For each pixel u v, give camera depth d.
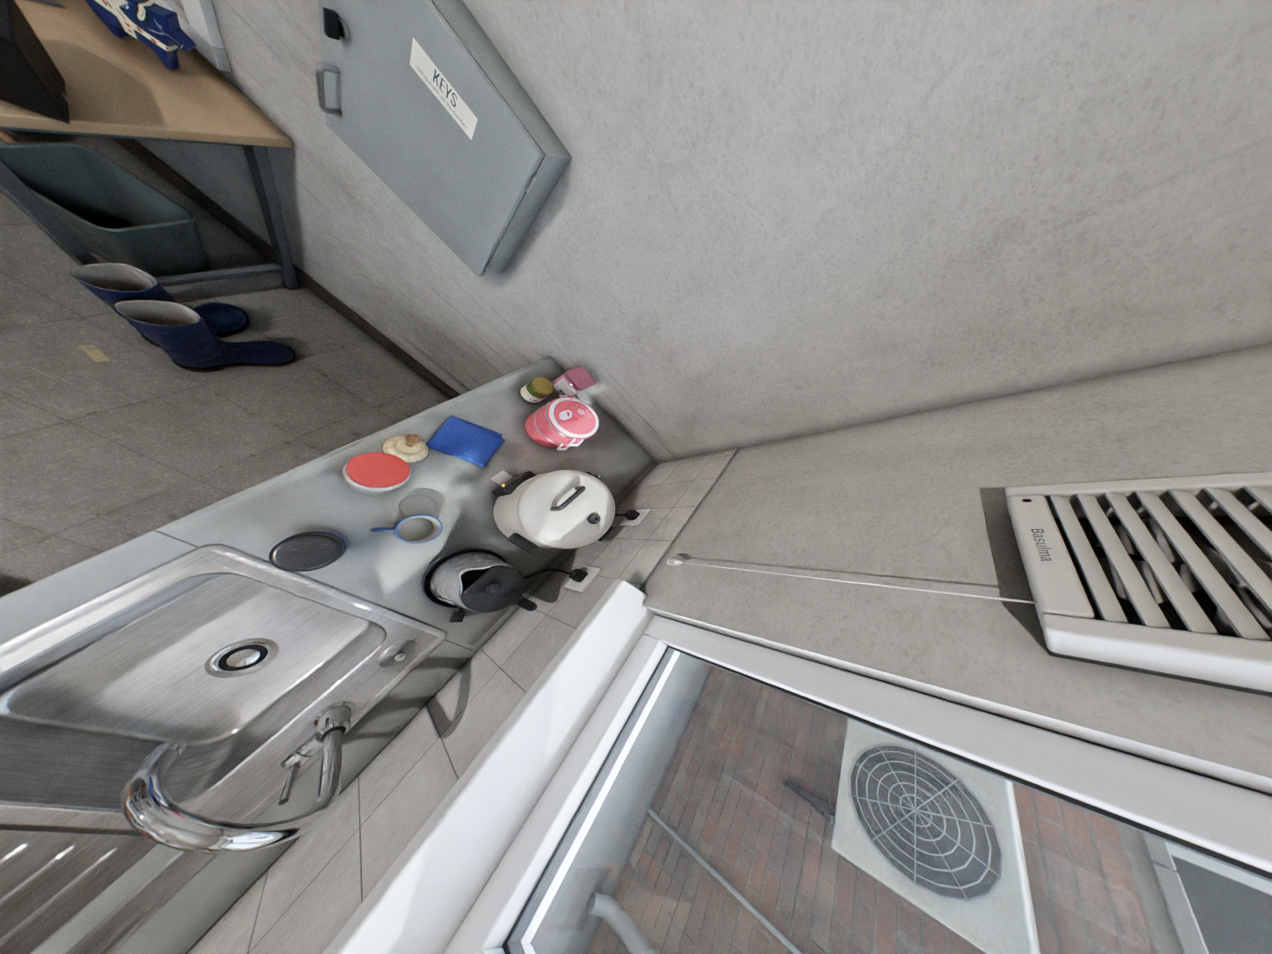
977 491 0.474
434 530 0.729
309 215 0.963
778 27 0.395
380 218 0.869
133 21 0.599
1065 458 0.449
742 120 0.469
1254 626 0.217
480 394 0.875
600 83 0.495
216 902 0.490
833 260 0.559
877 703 0.355
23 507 0.839
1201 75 0.323
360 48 0.516
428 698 0.699
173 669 0.585
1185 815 0.222
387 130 0.602
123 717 0.546
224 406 1.092
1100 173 0.389
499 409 0.905
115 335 0.971
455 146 0.578
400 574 0.700
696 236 0.611
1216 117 0.337
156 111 0.642
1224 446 0.364
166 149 0.975
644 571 0.712
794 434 0.911
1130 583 0.264
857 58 0.391
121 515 0.932
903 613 0.383
